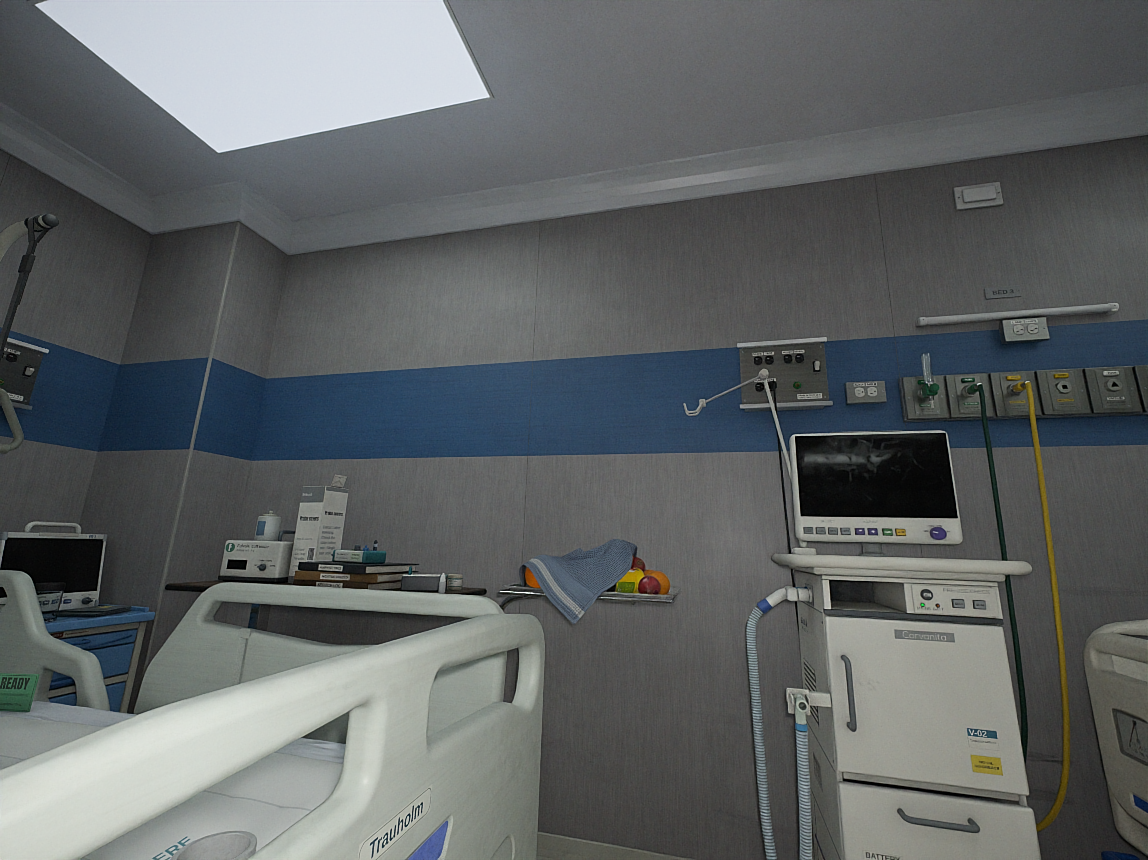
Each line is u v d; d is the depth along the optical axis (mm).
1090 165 1771
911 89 1723
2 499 1937
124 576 2039
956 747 1002
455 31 1563
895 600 1142
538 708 879
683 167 2079
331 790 718
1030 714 1467
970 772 987
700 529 1810
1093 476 1561
